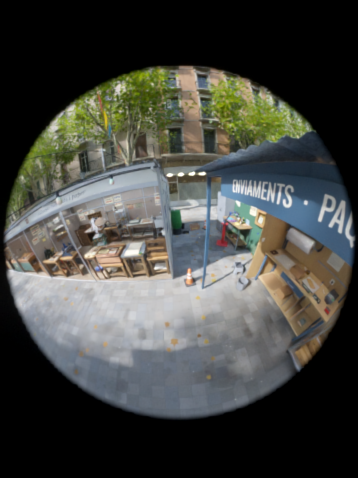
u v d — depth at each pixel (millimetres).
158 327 1707
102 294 2320
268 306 1722
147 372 987
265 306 1744
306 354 490
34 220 1475
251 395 458
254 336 1303
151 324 1757
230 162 552
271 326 1347
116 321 1751
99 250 2610
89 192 1519
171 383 850
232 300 2064
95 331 1472
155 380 882
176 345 1406
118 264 2553
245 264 2966
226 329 1551
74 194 1471
